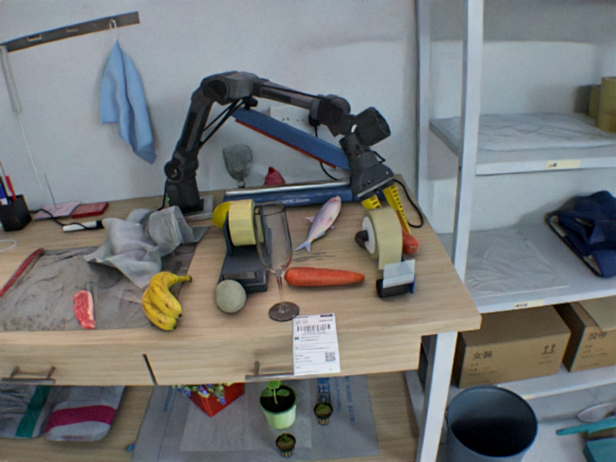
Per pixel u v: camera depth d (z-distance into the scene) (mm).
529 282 1163
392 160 1360
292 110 1251
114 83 1192
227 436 1189
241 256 958
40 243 1165
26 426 1218
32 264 1060
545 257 1269
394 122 1302
